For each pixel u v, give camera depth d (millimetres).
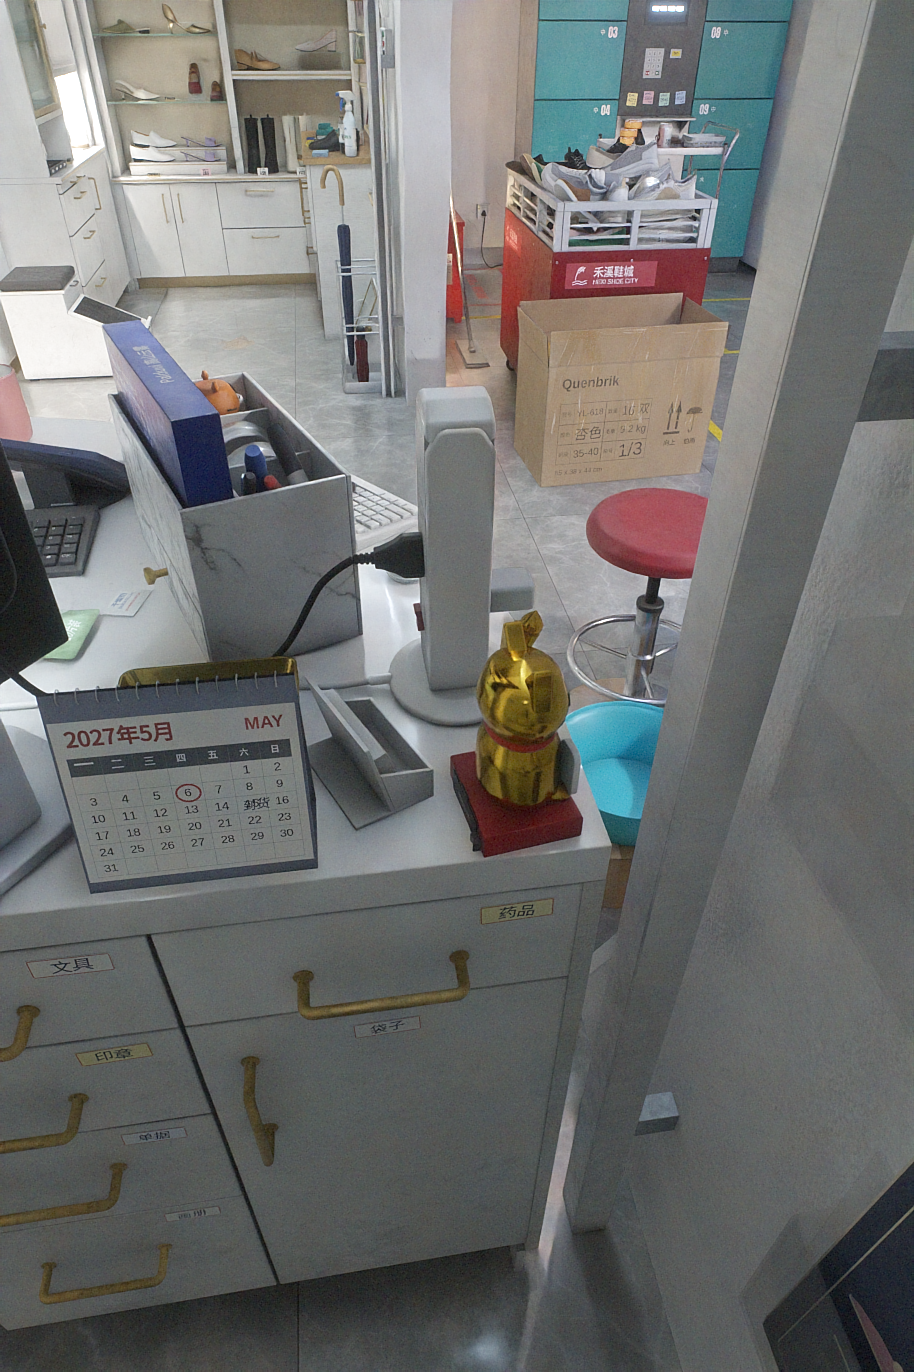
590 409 2999
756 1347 867
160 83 4926
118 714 536
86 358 3971
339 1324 1150
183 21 4769
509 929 680
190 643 825
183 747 552
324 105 5107
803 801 678
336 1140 867
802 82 414
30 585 630
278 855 601
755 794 760
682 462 3210
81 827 568
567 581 2639
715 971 887
